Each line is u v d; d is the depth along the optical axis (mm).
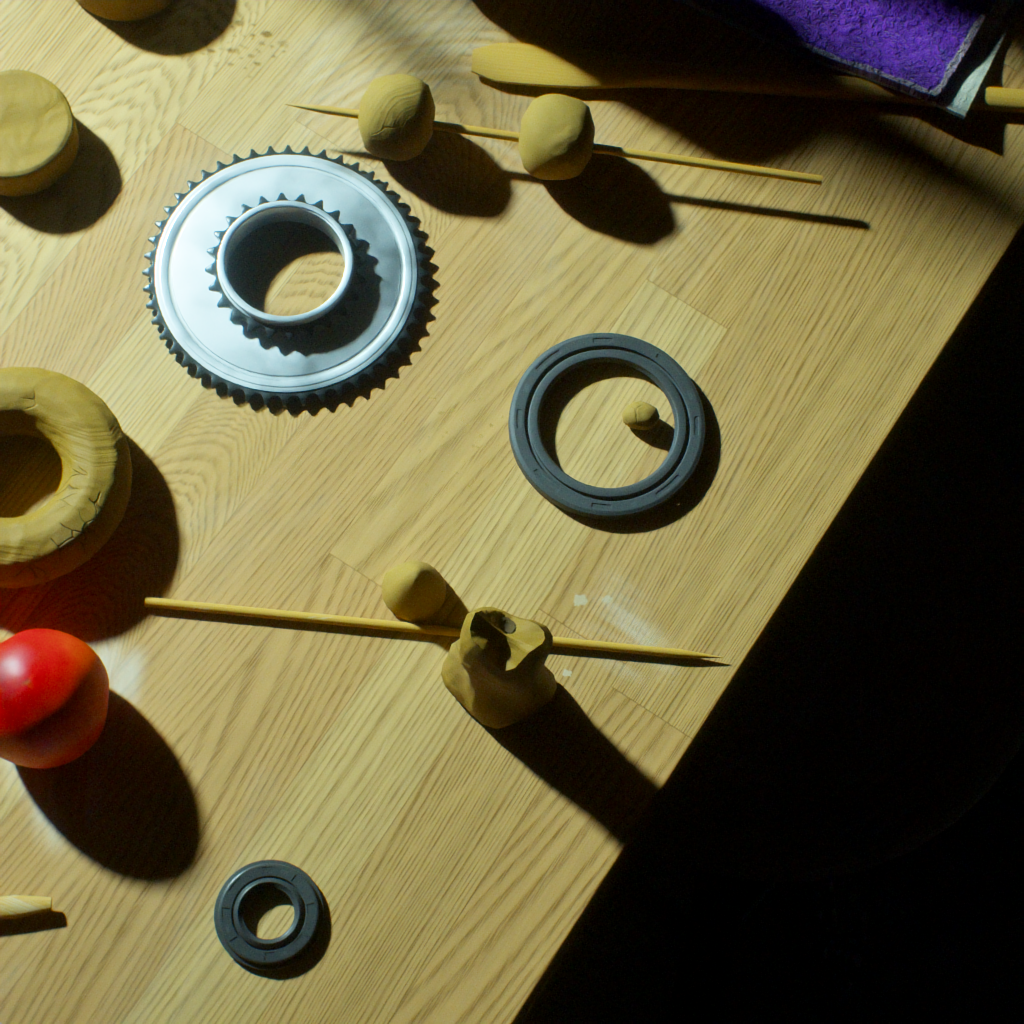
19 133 966
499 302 976
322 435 950
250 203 979
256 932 877
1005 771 1740
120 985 867
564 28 1025
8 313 960
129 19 1008
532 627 846
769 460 958
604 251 987
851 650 1193
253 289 971
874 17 1025
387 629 919
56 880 879
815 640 1194
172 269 966
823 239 996
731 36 1029
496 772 904
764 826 1157
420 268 974
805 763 1170
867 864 1159
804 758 1171
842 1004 1671
